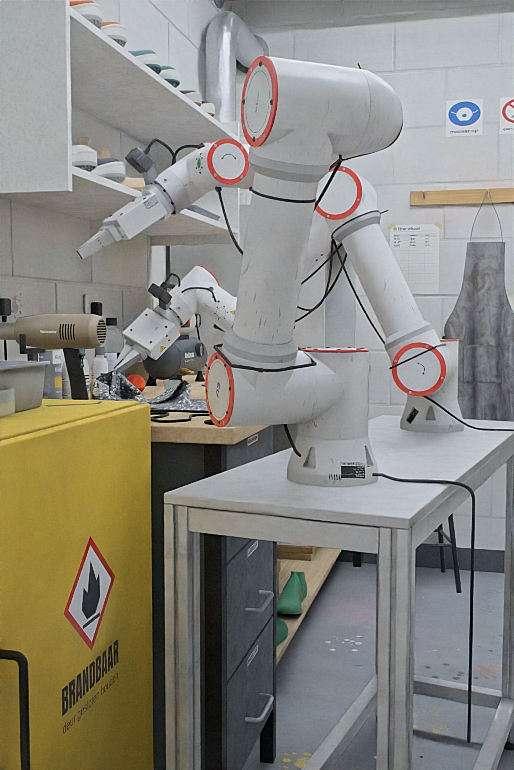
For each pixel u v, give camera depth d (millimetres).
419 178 3655
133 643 1516
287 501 1213
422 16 3603
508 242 3586
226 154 1490
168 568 1276
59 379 2023
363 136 1156
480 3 3543
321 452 1329
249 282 1223
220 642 1640
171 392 2003
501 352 3580
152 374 2529
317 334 2922
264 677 1997
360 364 1336
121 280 2659
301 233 1194
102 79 2064
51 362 2006
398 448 1707
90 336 1728
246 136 1171
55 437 1215
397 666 1133
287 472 1382
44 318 1758
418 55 3619
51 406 1491
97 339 1738
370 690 2206
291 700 2458
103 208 2167
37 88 1632
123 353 2008
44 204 2091
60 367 2026
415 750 2174
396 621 1130
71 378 1763
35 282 2139
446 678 2609
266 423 1311
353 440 1336
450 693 2228
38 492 1170
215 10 3558
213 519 1239
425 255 3669
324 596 3375
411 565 1141
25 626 1143
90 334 1727
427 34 3604
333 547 1163
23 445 1128
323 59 3717
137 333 2019
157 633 1709
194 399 2110
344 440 1331
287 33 3747
